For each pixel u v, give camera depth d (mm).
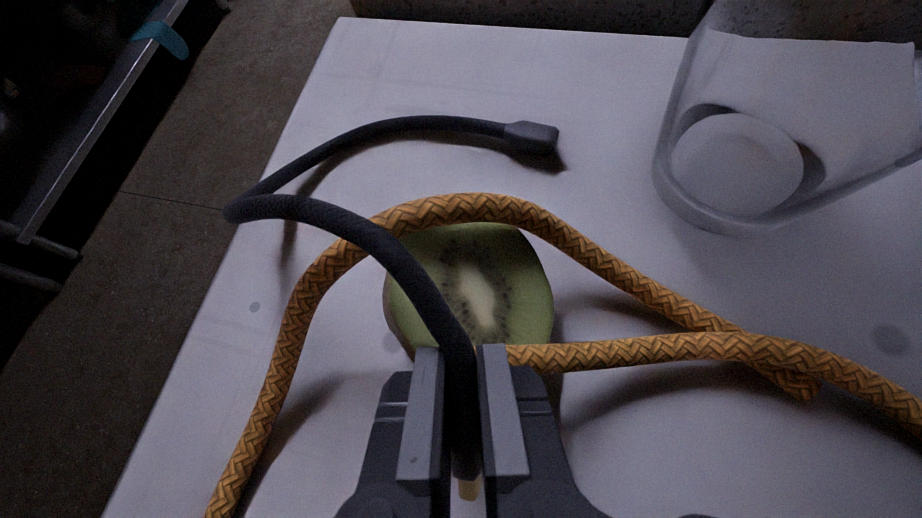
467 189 172
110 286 1268
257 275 169
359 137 183
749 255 146
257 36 1620
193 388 155
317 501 135
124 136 1506
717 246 149
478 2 231
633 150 168
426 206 107
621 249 153
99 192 1419
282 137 196
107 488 1040
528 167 172
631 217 158
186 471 144
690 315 133
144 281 1258
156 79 1602
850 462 120
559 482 56
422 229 110
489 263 122
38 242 1192
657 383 135
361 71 205
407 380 87
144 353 1167
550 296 129
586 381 138
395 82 200
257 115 1459
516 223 121
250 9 1689
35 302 1282
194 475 143
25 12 1563
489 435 66
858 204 148
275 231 176
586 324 145
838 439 123
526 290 126
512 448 63
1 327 1263
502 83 191
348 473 137
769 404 128
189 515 138
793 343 118
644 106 176
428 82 197
